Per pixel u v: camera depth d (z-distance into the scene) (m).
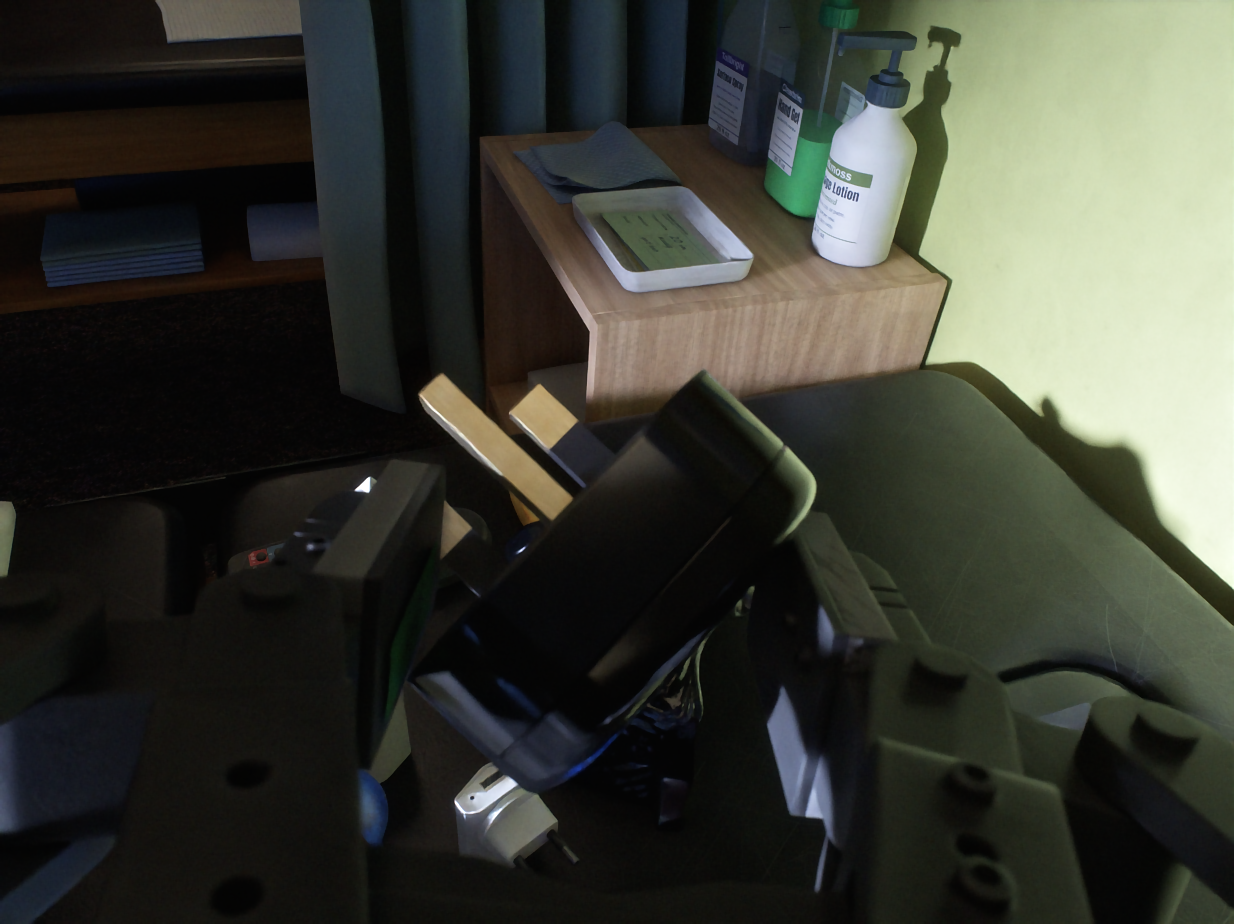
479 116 1.359
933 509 0.682
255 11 1.567
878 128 0.819
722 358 0.845
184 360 2.058
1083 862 0.077
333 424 1.918
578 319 1.277
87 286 1.651
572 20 1.163
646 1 1.188
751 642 0.127
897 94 0.803
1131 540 0.675
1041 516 0.685
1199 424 0.662
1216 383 0.644
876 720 0.074
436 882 0.055
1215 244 0.627
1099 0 0.680
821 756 0.094
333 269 1.297
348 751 0.054
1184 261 0.652
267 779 0.053
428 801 0.473
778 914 0.056
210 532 0.695
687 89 1.374
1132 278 0.696
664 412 0.107
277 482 0.656
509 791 0.410
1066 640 0.592
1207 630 0.608
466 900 0.053
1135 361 0.706
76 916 0.415
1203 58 0.611
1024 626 0.597
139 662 0.076
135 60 1.349
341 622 0.077
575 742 0.100
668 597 0.102
